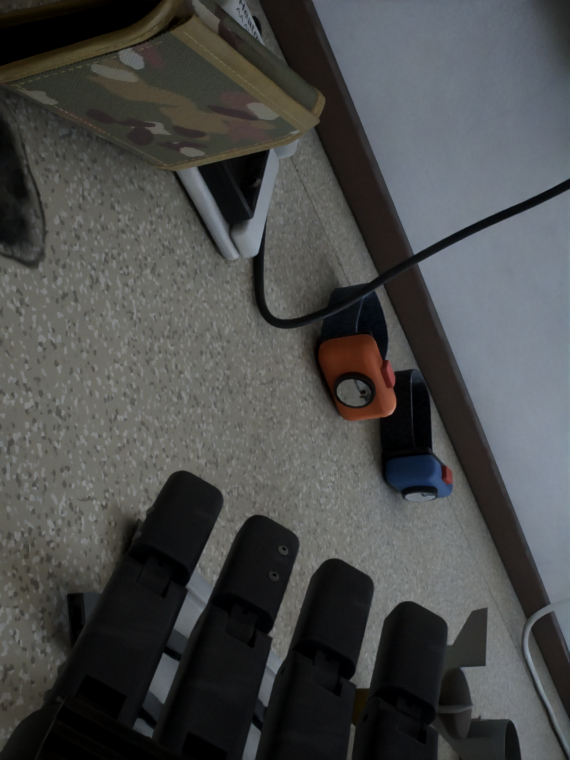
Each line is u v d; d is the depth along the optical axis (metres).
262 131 0.471
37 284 0.424
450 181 0.804
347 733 0.211
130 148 0.479
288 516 0.624
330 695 0.217
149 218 0.519
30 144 0.433
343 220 0.799
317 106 0.487
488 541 1.094
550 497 1.070
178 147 0.482
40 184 0.436
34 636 0.391
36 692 0.387
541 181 0.791
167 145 0.478
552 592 1.198
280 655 0.587
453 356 0.929
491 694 1.018
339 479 0.712
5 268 0.406
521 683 1.149
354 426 0.756
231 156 0.504
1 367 0.396
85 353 0.450
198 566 0.515
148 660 0.199
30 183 0.429
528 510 1.091
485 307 0.893
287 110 0.453
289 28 0.710
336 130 0.765
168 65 0.394
